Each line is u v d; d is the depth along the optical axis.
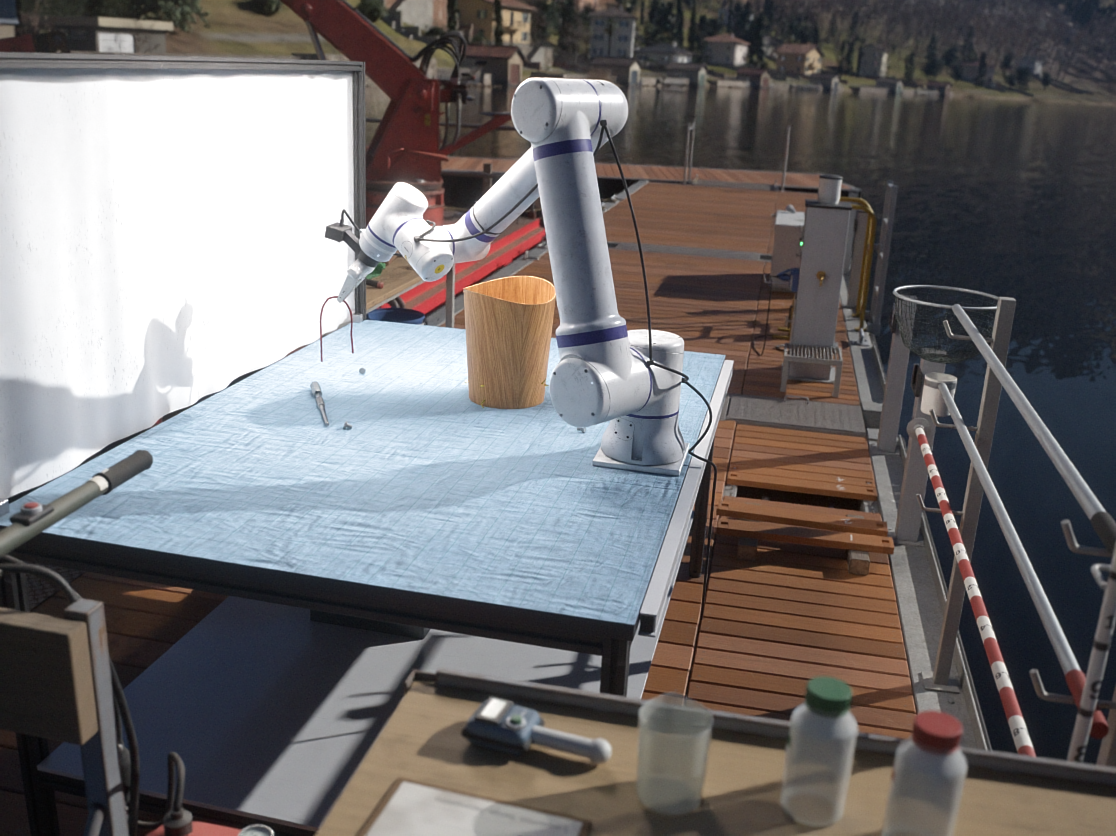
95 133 2.322
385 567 1.974
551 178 2.307
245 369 3.122
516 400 2.909
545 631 1.866
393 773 1.233
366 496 2.290
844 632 3.446
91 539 2.025
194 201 2.741
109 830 1.600
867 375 6.479
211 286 2.854
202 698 2.522
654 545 2.118
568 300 2.341
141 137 2.497
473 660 2.746
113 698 1.599
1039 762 1.264
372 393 2.996
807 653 3.311
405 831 1.132
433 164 10.924
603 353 2.329
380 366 3.262
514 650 2.802
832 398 5.983
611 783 1.233
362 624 2.863
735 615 3.527
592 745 1.256
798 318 6.237
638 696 2.620
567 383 2.358
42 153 2.162
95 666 1.518
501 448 2.614
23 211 2.116
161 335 2.680
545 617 1.846
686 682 3.128
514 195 2.620
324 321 3.609
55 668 1.471
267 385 3.025
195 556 1.979
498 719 1.279
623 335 2.359
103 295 2.426
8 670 1.492
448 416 2.832
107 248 2.413
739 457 4.989
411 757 1.263
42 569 1.499
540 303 3.018
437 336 3.648
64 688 1.478
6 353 2.132
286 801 2.184
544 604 1.866
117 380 2.512
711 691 3.084
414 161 10.890
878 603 3.649
